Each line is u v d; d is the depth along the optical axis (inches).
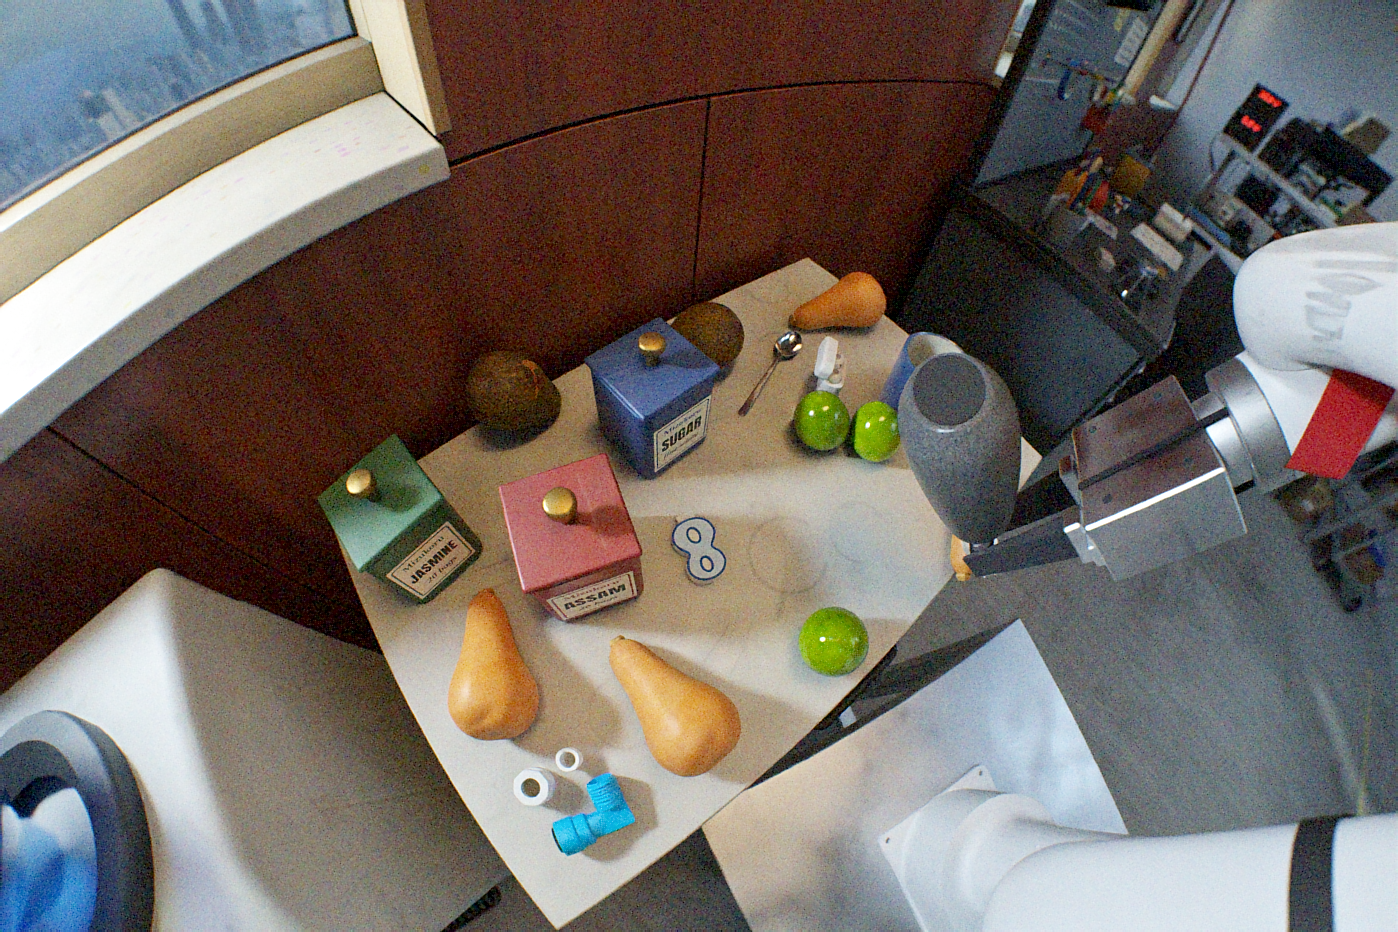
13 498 5.87
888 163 24.73
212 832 5.83
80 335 5.89
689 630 14.89
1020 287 30.26
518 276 15.52
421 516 11.65
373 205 9.53
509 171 12.26
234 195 8.70
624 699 13.63
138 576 10.43
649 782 12.46
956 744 15.21
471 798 11.55
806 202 23.05
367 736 14.53
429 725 12.43
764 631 15.07
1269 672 45.65
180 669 7.55
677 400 14.37
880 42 16.50
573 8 9.37
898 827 13.51
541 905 10.23
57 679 6.13
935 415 9.43
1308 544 59.63
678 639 14.71
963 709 15.89
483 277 14.53
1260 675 45.43
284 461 13.25
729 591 15.64
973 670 16.68
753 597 15.61
